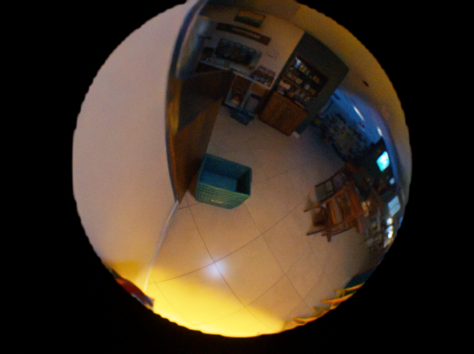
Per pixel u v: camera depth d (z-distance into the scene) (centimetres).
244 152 191.9
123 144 19.2
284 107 253.4
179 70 31.7
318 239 139.4
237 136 211.9
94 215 10.3
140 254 36.9
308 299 68.9
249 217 126.3
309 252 120.4
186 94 34.3
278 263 100.5
